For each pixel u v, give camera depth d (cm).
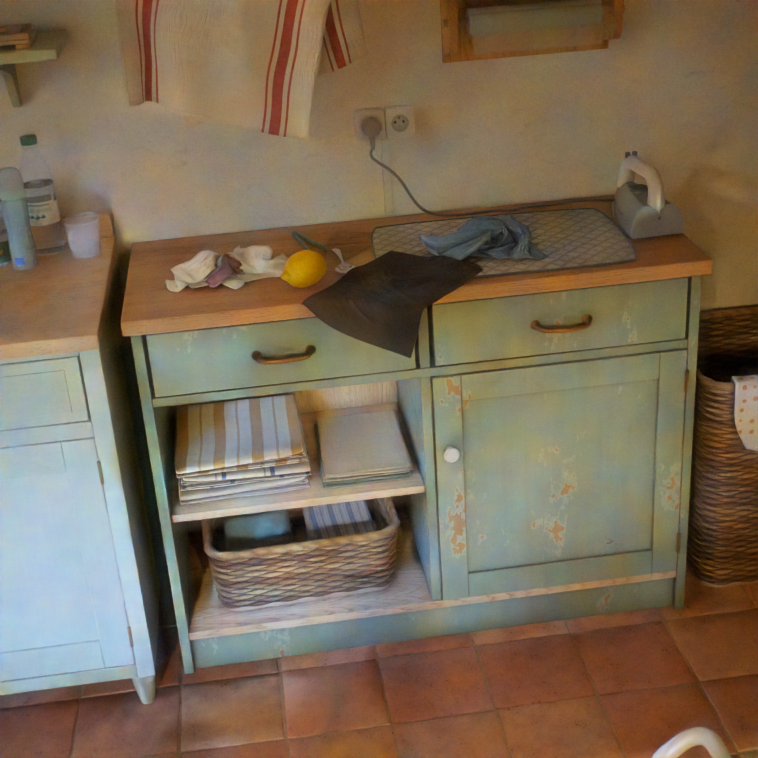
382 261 263.3
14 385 237.4
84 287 256.5
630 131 293.5
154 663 270.7
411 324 241.8
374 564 285.9
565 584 287.3
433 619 288.9
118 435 252.3
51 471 246.5
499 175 293.8
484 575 283.2
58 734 268.7
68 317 242.2
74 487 248.7
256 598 284.4
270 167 285.7
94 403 241.6
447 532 277.0
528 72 284.3
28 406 239.6
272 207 289.8
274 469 272.8
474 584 283.9
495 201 296.4
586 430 271.4
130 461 268.2
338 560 283.3
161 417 272.9
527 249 257.3
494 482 273.9
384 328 244.4
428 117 285.7
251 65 242.1
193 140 280.8
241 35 239.7
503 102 286.5
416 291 248.5
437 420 264.7
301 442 274.1
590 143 293.4
